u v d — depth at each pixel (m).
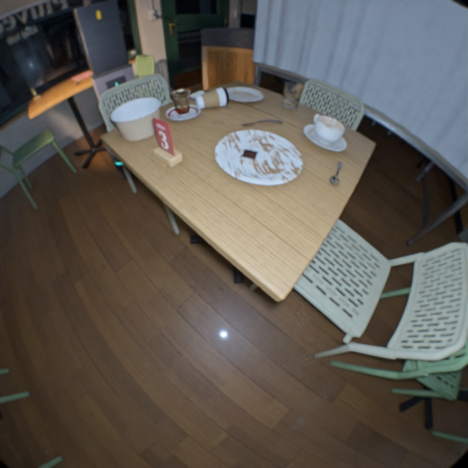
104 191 1.361
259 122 0.554
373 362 0.780
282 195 0.392
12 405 0.463
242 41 1.367
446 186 1.747
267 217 0.361
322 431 0.600
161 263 1.080
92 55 0.662
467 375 0.580
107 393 0.668
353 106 0.948
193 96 0.622
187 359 0.816
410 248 1.187
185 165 0.430
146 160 0.440
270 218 0.360
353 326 0.516
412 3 0.303
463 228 1.195
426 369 0.303
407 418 0.548
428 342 0.289
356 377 0.746
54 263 1.016
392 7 0.380
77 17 0.454
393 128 0.848
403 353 0.325
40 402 0.540
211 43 1.454
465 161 0.570
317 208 0.379
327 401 0.691
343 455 0.501
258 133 0.485
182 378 0.762
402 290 0.702
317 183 0.419
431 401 0.541
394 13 0.396
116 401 0.653
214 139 0.490
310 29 0.742
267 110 0.609
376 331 0.877
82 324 0.844
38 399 0.546
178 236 1.179
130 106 0.495
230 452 0.559
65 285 0.950
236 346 0.863
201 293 1.003
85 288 0.958
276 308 0.971
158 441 0.566
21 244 1.061
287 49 0.932
